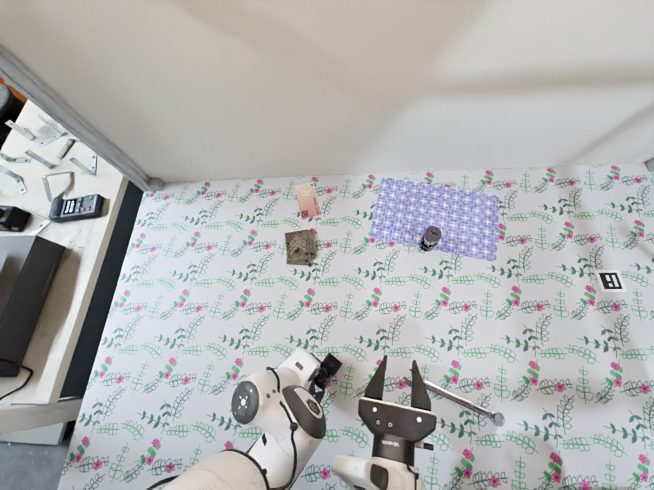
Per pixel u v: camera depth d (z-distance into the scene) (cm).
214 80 72.3
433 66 68.2
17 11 57.9
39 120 127.9
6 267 88.7
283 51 65.3
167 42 63.8
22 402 83.9
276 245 99.9
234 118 83.7
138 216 109.3
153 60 67.6
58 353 88.4
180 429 81.4
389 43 63.4
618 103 77.2
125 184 113.2
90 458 80.7
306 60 67.2
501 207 98.0
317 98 77.1
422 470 73.2
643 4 55.1
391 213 100.2
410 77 70.9
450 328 85.1
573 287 86.4
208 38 62.9
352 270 94.3
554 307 84.8
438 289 89.6
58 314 93.1
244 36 62.4
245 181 111.0
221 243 102.0
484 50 64.5
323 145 94.0
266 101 78.1
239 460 33.9
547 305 85.2
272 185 109.2
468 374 80.3
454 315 86.4
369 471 36.4
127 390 86.5
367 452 75.6
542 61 66.7
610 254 89.1
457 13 57.8
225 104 79.1
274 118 83.6
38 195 112.1
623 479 69.1
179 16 58.9
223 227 104.3
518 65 67.7
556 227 93.7
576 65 67.5
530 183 100.4
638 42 62.3
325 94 75.9
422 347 83.9
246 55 66.3
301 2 56.3
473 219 96.8
